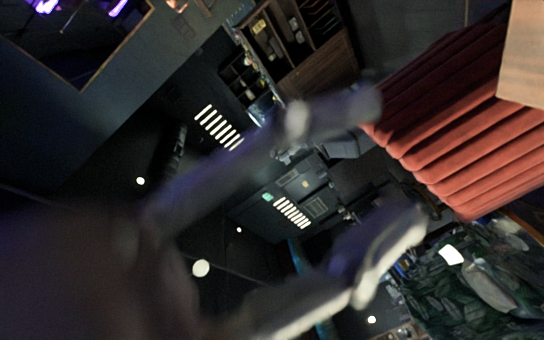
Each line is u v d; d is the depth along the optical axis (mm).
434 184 689
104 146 3185
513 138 625
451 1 996
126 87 1731
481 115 628
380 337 5839
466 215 849
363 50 1941
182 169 4631
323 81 2029
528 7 207
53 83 1602
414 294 1956
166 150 4092
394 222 72
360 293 61
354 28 1848
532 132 609
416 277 1938
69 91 1658
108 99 1755
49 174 2042
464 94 654
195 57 4486
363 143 1804
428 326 1814
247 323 52
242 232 5225
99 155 3012
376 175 3208
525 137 613
